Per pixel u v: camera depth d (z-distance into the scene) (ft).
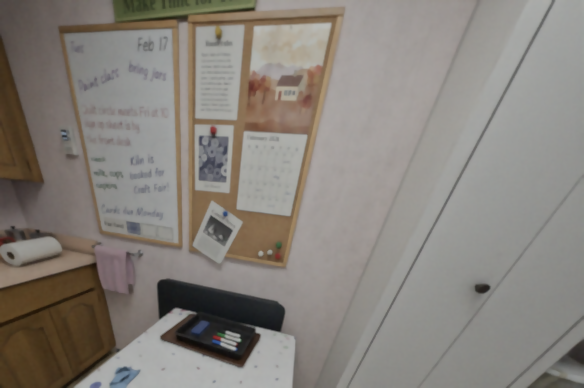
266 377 2.936
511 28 1.644
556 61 1.634
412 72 2.529
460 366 2.882
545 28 1.585
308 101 2.844
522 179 1.958
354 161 3.037
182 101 3.266
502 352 2.662
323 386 4.359
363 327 3.071
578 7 1.513
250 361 3.191
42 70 3.598
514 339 2.561
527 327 2.470
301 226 3.602
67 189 4.497
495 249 2.233
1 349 3.691
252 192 3.512
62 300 4.556
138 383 2.622
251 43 2.748
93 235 4.851
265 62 2.787
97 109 3.594
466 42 2.211
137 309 5.533
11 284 3.527
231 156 3.372
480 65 1.902
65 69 3.499
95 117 3.659
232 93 3.021
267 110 2.999
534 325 2.443
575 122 1.737
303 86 2.792
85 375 5.758
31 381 4.292
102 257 4.722
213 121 3.232
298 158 3.142
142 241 4.574
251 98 2.988
